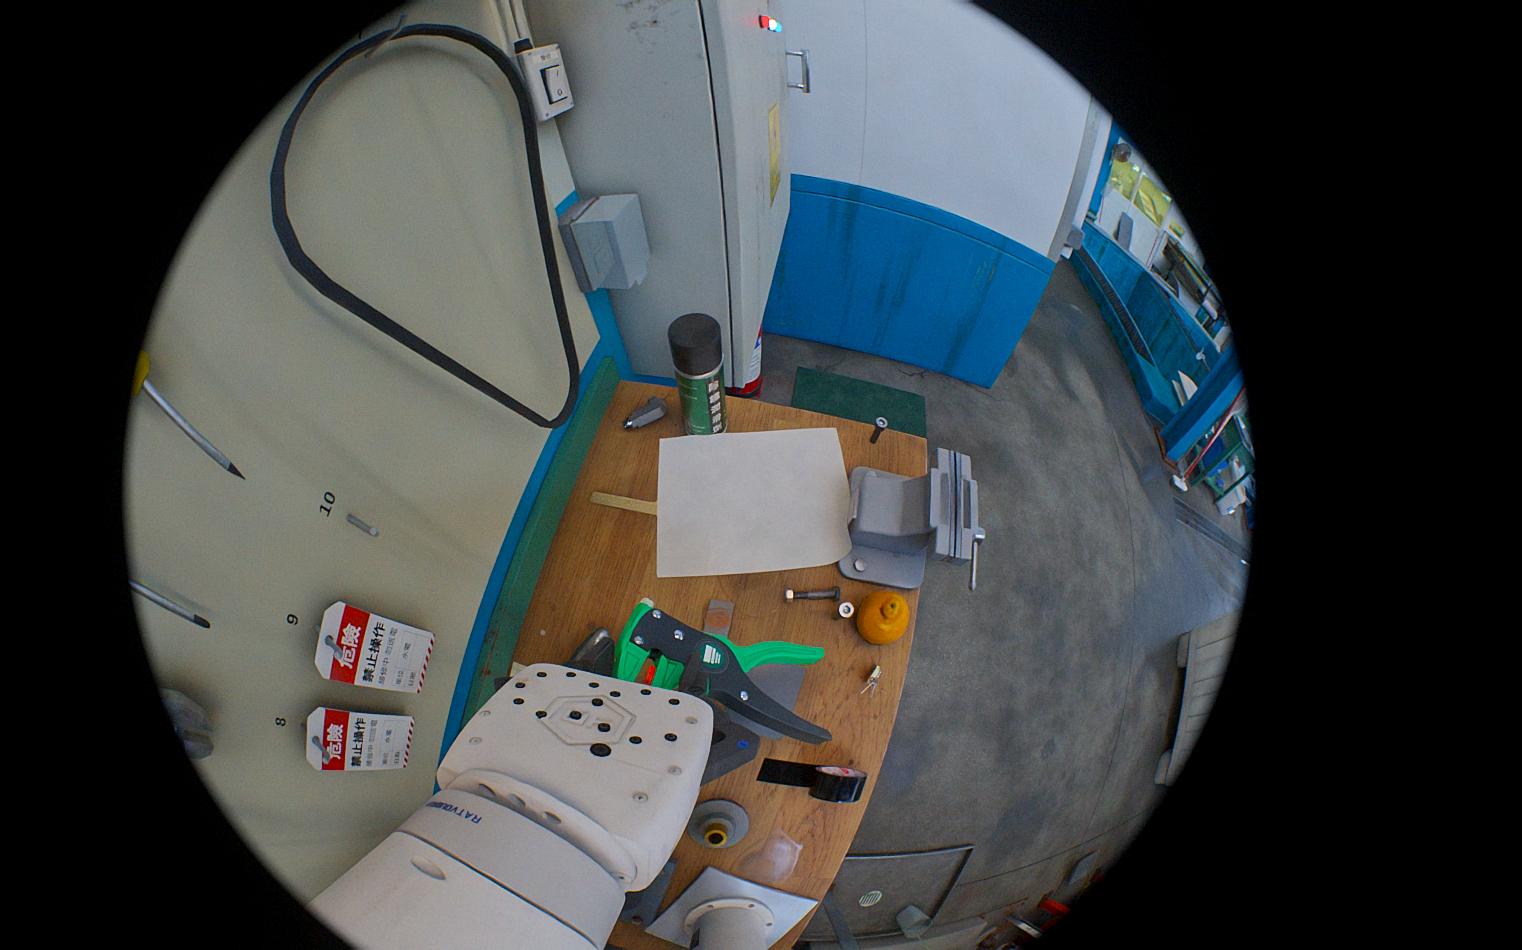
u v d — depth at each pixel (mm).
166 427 59
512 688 168
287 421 174
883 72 564
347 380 224
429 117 169
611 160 391
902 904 718
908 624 496
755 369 1432
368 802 228
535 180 309
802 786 421
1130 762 607
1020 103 379
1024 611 1184
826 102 764
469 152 239
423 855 52
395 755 270
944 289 1275
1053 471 1403
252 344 123
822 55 585
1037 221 764
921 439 611
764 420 654
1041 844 635
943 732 1062
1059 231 729
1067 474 1384
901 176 925
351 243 176
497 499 463
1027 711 1004
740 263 514
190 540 87
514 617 528
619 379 715
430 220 243
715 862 380
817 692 476
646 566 574
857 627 505
